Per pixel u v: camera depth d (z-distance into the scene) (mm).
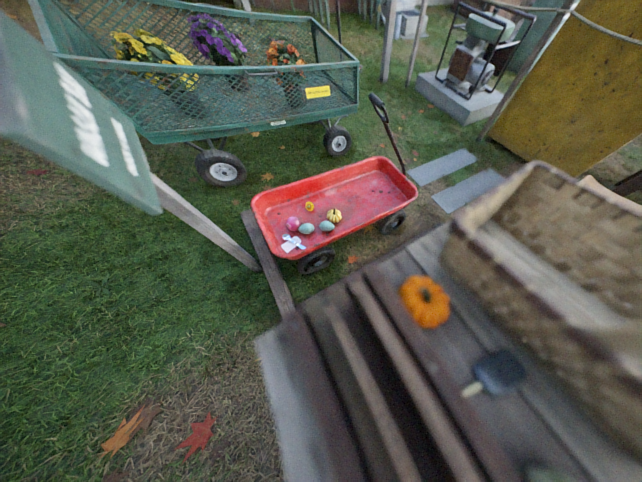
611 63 1417
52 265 1033
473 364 298
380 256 1211
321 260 1057
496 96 2403
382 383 221
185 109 1099
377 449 197
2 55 376
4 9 2002
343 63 1188
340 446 195
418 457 198
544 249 402
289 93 1281
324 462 232
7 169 1269
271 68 1030
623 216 315
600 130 1537
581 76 1514
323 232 1015
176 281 1040
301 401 253
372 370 226
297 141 1759
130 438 778
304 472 227
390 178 1283
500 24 1835
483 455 206
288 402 251
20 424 797
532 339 287
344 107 1387
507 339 323
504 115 1937
